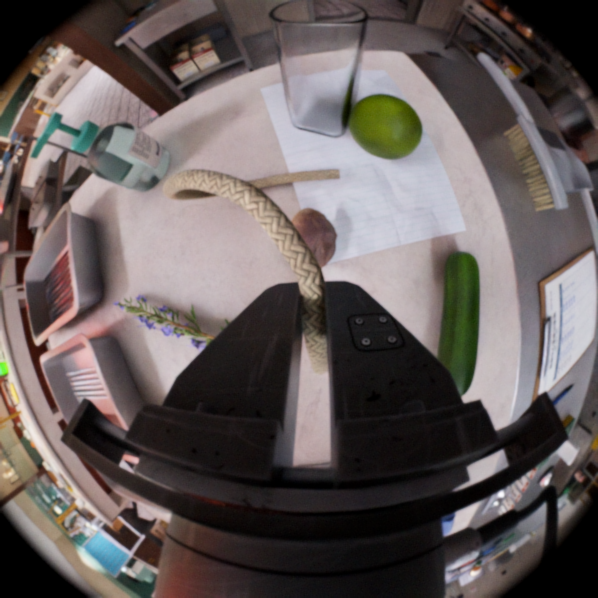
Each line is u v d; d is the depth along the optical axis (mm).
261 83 202
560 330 181
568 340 177
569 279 168
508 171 176
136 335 261
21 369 628
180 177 97
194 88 1047
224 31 699
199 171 92
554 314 182
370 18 754
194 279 240
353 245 217
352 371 57
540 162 121
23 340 716
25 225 891
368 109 137
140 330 259
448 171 193
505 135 162
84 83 1129
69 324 287
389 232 211
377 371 56
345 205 213
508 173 176
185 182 96
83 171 880
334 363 60
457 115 176
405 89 181
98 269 254
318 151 209
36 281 266
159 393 268
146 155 181
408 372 54
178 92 924
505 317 202
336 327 74
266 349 68
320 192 214
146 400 274
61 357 298
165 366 260
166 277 245
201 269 238
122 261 251
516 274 194
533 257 185
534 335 196
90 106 1158
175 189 107
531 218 178
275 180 208
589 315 158
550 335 183
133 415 240
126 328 262
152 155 190
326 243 196
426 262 210
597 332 153
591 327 157
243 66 989
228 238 231
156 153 196
